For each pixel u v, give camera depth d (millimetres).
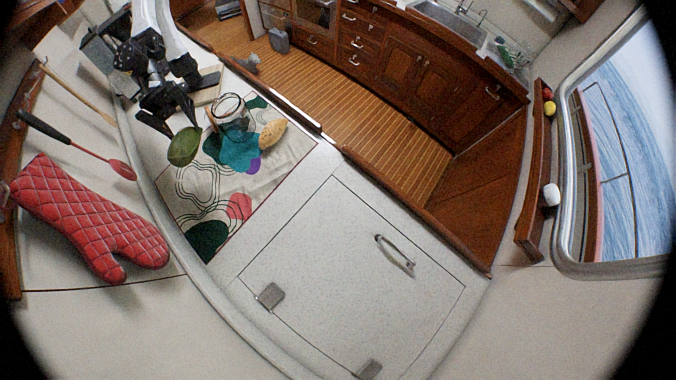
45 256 70
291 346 342
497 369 187
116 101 529
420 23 904
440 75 1116
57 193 106
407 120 1685
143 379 84
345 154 516
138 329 136
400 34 1089
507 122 882
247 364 238
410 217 473
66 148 186
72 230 111
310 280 408
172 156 285
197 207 453
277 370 272
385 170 1490
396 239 451
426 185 1458
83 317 77
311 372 312
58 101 191
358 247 442
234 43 2053
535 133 457
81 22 431
